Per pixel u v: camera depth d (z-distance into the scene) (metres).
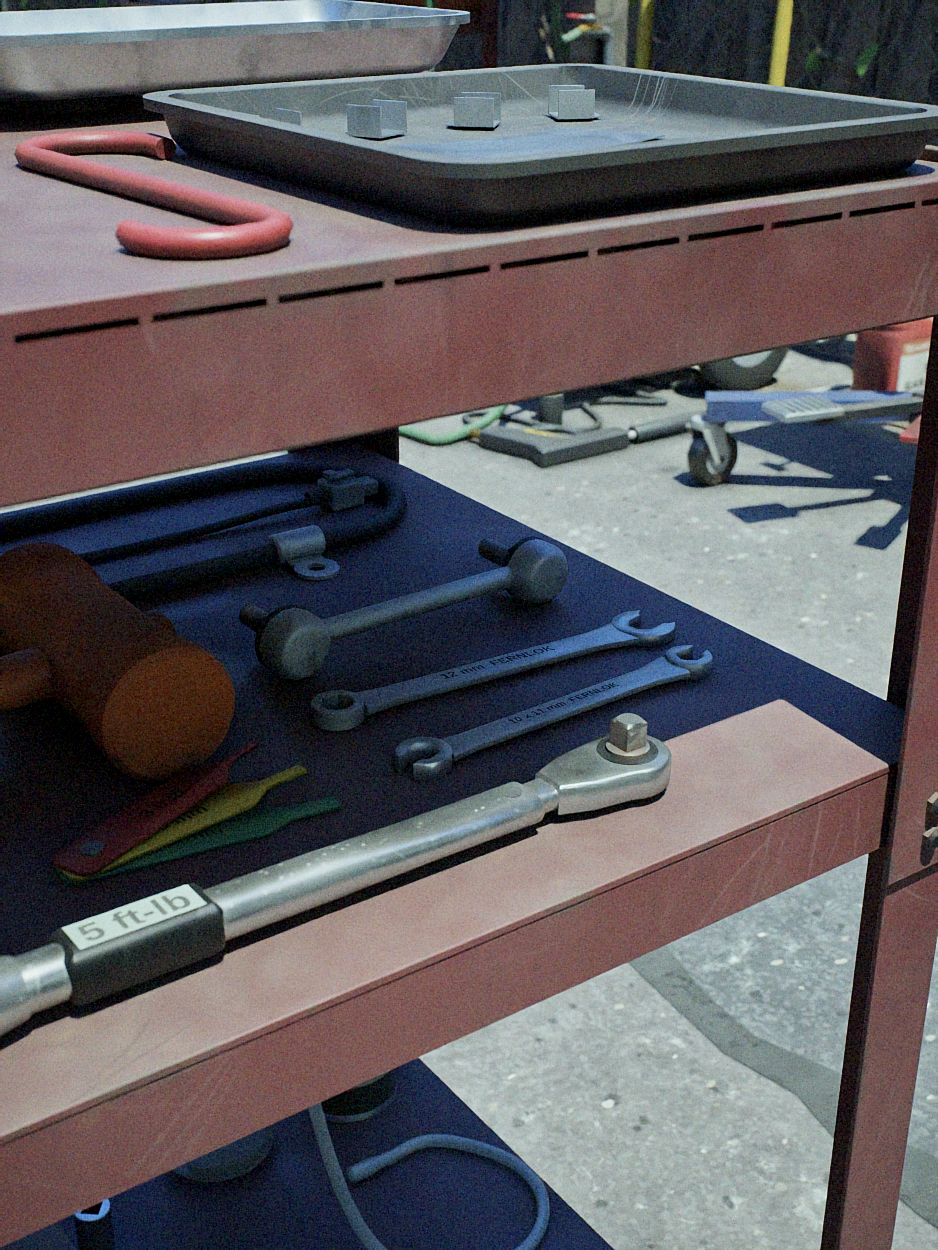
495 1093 1.300
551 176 0.448
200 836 0.548
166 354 0.367
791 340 0.485
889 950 0.635
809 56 3.190
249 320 0.377
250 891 0.487
